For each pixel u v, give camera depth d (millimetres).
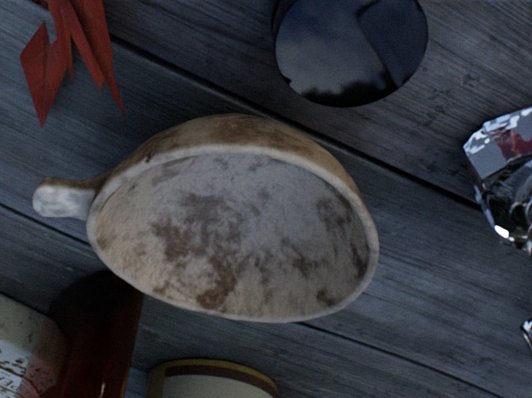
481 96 189
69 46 193
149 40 197
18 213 267
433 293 256
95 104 216
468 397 308
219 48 194
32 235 273
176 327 305
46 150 235
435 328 273
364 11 134
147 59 202
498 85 186
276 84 199
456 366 291
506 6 170
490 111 192
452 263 241
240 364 320
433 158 207
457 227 227
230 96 208
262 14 185
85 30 182
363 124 203
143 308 297
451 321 267
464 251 235
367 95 148
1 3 198
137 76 206
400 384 311
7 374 308
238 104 206
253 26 188
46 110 210
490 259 236
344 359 302
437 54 183
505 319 260
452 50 181
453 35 178
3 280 306
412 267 246
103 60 179
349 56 141
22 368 300
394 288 257
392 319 272
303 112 204
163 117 214
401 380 308
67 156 235
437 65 185
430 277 249
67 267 285
